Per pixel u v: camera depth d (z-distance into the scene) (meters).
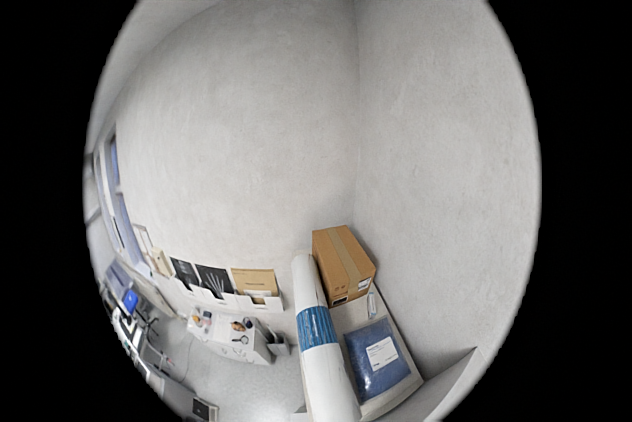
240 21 0.439
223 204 0.717
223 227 0.755
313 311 0.353
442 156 0.250
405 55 0.305
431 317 0.214
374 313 0.382
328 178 0.786
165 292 0.846
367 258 0.509
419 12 0.163
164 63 0.344
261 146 0.675
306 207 0.812
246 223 0.775
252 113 0.620
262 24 0.478
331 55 0.597
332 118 0.698
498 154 0.073
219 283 0.862
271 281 0.918
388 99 0.456
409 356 0.208
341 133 0.728
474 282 0.108
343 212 0.867
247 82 0.568
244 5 0.402
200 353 0.786
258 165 0.699
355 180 0.820
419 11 0.161
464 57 0.098
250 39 0.495
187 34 0.346
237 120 0.613
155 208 0.596
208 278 0.837
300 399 0.667
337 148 0.748
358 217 0.803
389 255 0.495
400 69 0.350
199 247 0.762
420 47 0.230
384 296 0.491
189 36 0.359
